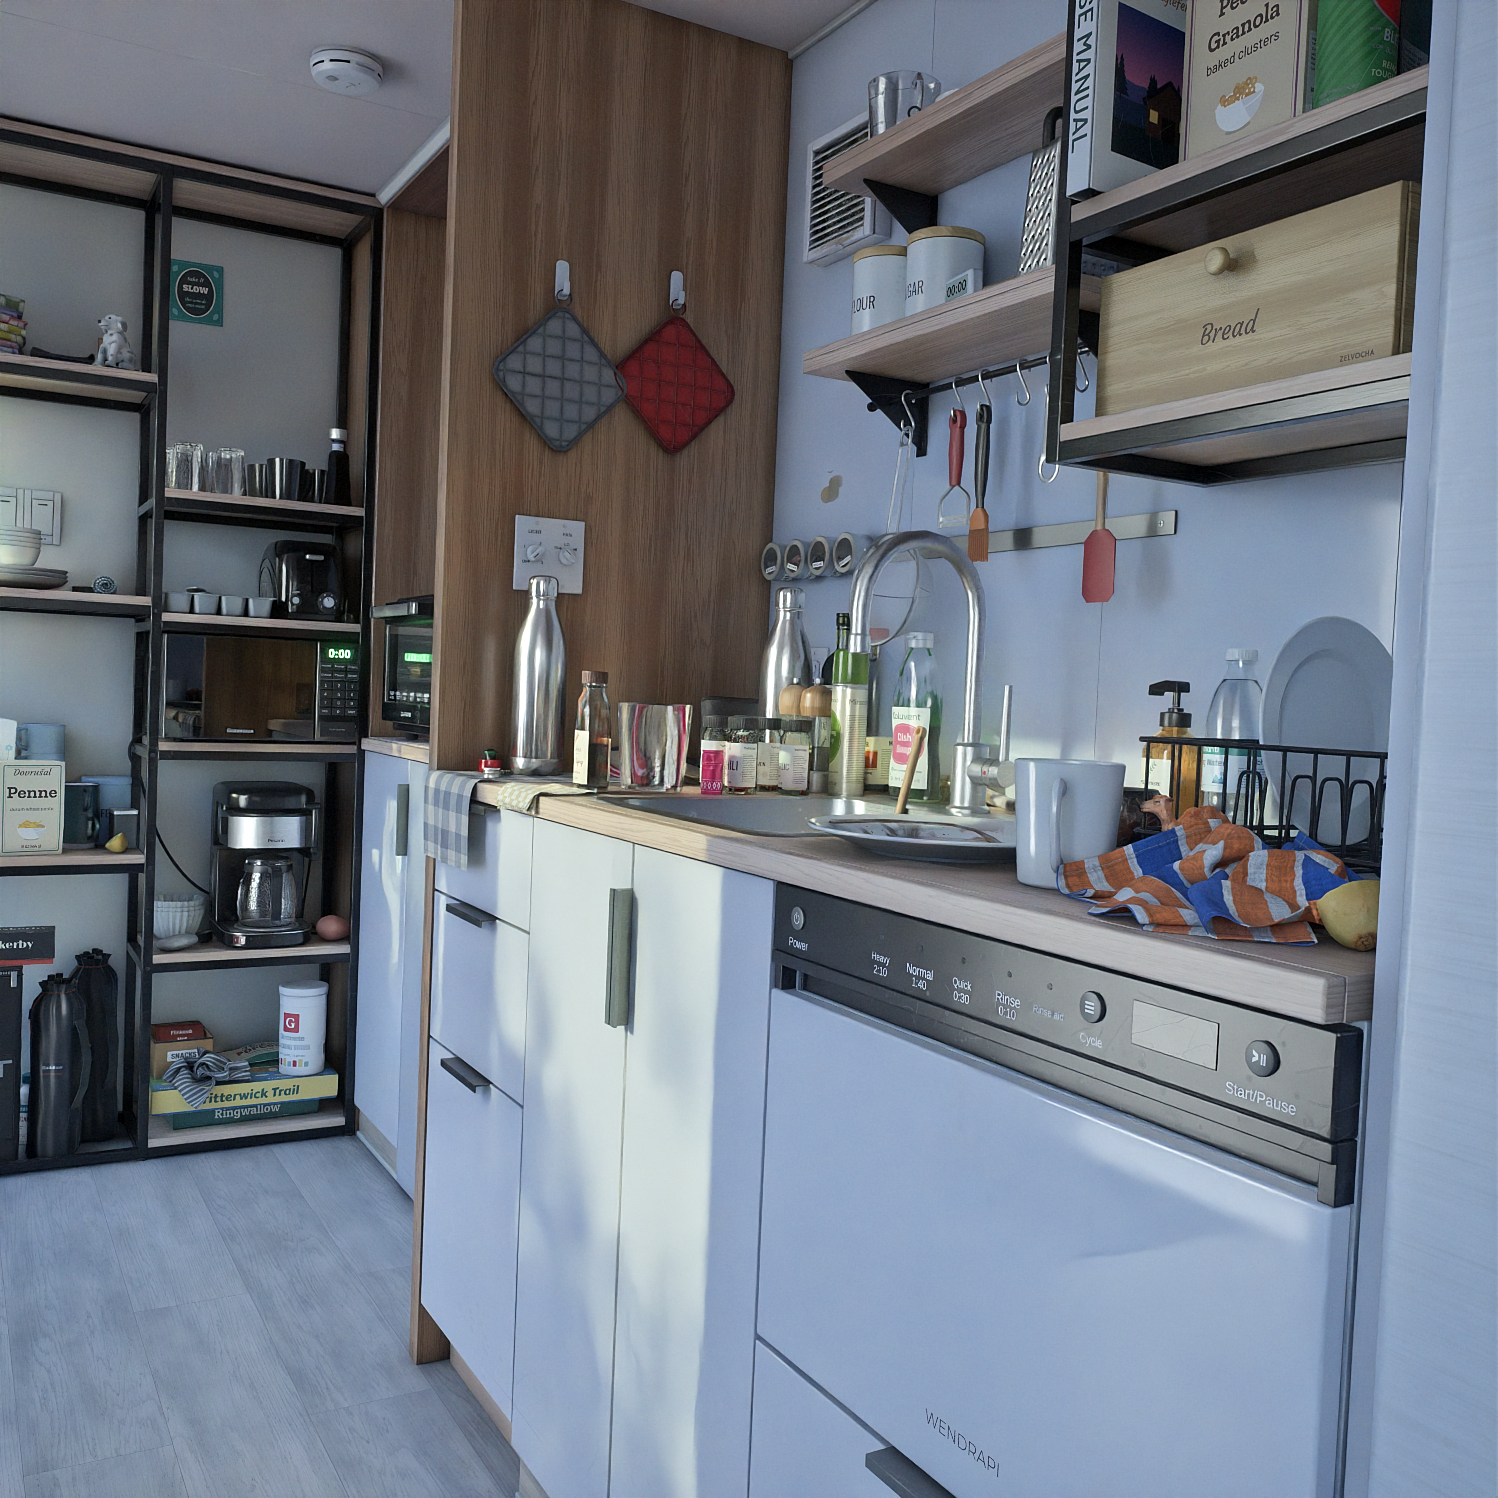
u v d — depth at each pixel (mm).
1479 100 694
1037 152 1680
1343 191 1332
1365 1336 769
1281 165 1224
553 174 2194
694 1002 1410
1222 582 1574
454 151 2127
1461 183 702
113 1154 3014
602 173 2235
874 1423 1131
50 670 3176
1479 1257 684
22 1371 2119
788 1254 1248
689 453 2339
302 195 3100
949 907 1036
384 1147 3088
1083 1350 928
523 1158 1809
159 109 2751
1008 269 1901
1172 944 850
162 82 2624
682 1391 1418
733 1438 1327
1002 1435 996
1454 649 701
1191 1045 852
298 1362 2183
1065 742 1789
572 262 2218
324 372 3440
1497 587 682
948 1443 1049
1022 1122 984
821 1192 1204
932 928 1076
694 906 1414
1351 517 1431
